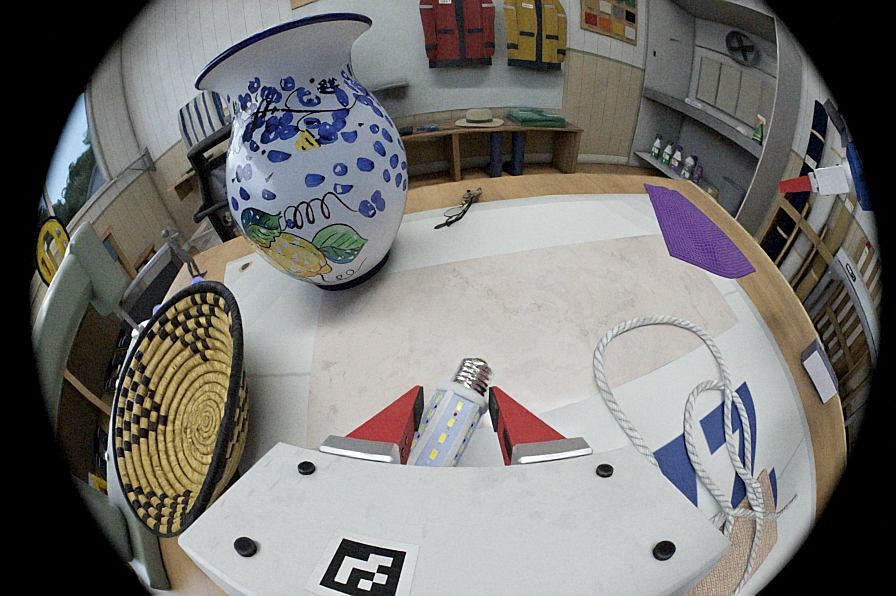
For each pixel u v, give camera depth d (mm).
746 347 209
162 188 1226
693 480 136
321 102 160
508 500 58
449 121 1628
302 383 240
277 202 175
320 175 179
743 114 859
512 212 412
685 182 537
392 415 122
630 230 374
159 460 120
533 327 269
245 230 195
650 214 408
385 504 55
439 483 66
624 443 181
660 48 1081
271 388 235
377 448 87
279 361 258
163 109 743
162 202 1305
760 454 114
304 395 231
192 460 155
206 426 187
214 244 1693
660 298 279
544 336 261
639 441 171
